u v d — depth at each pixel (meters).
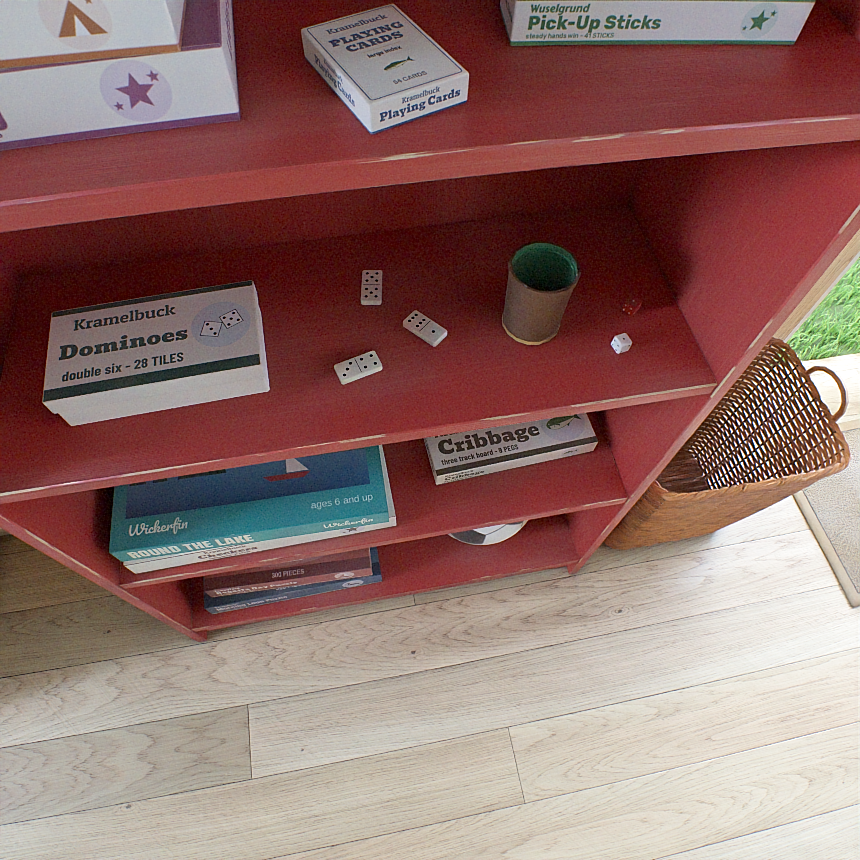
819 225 0.480
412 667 1.201
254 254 0.732
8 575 1.270
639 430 0.861
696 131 0.358
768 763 1.126
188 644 1.212
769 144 0.376
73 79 0.310
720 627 1.250
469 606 1.262
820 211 0.476
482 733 1.145
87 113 0.327
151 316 0.619
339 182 0.344
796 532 1.355
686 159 0.645
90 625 1.225
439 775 1.109
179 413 0.622
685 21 0.387
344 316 0.688
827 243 0.475
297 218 0.715
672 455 0.803
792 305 0.539
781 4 0.381
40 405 0.623
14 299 0.689
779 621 1.257
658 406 0.795
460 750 1.130
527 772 1.114
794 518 1.371
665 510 1.027
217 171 0.328
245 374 0.599
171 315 0.620
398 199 0.719
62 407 0.578
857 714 1.170
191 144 0.339
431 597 1.270
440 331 0.670
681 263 0.688
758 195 0.544
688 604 1.272
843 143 0.443
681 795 1.099
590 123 0.355
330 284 0.710
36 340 0.663
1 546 1.301
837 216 0.460
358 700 1.169
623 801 1.093
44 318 0.679
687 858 1.051
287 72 0.375
